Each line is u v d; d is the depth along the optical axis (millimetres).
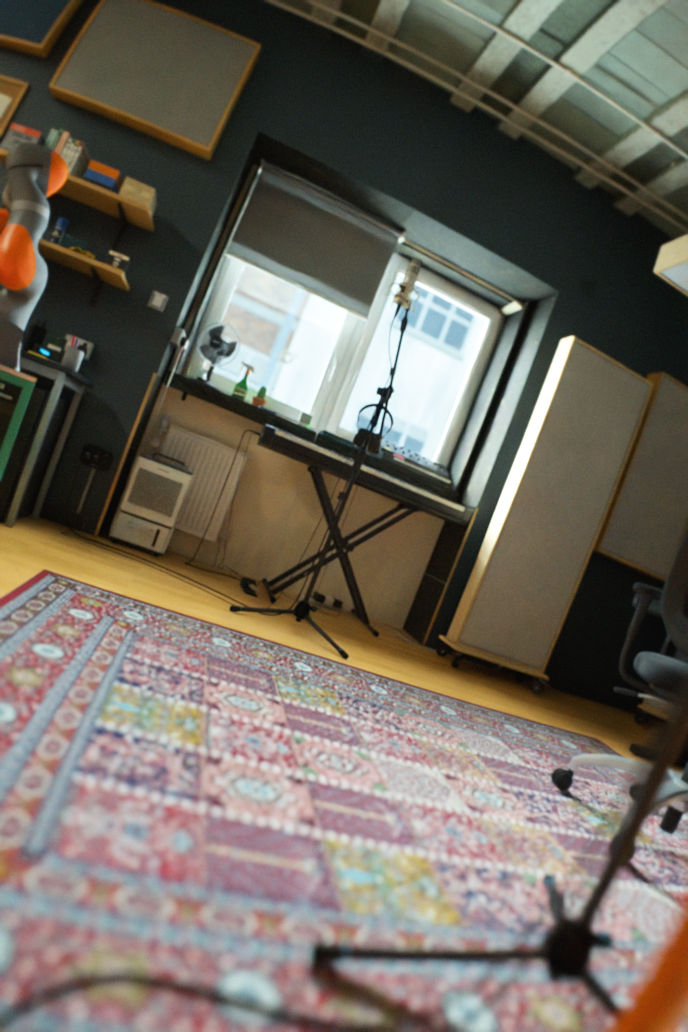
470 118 3070
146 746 1072
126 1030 490
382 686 2155
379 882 916
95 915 625
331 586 3620
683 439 3517
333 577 3615
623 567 3711
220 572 3272
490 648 3207
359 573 3653
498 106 2992
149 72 2560
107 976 543
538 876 1119
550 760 2003
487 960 716
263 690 1626
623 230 3395
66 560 2209
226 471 3275
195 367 3379
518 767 1794
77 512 2844
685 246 2523
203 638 1894
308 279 3273
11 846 674
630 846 725
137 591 2175
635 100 2551
